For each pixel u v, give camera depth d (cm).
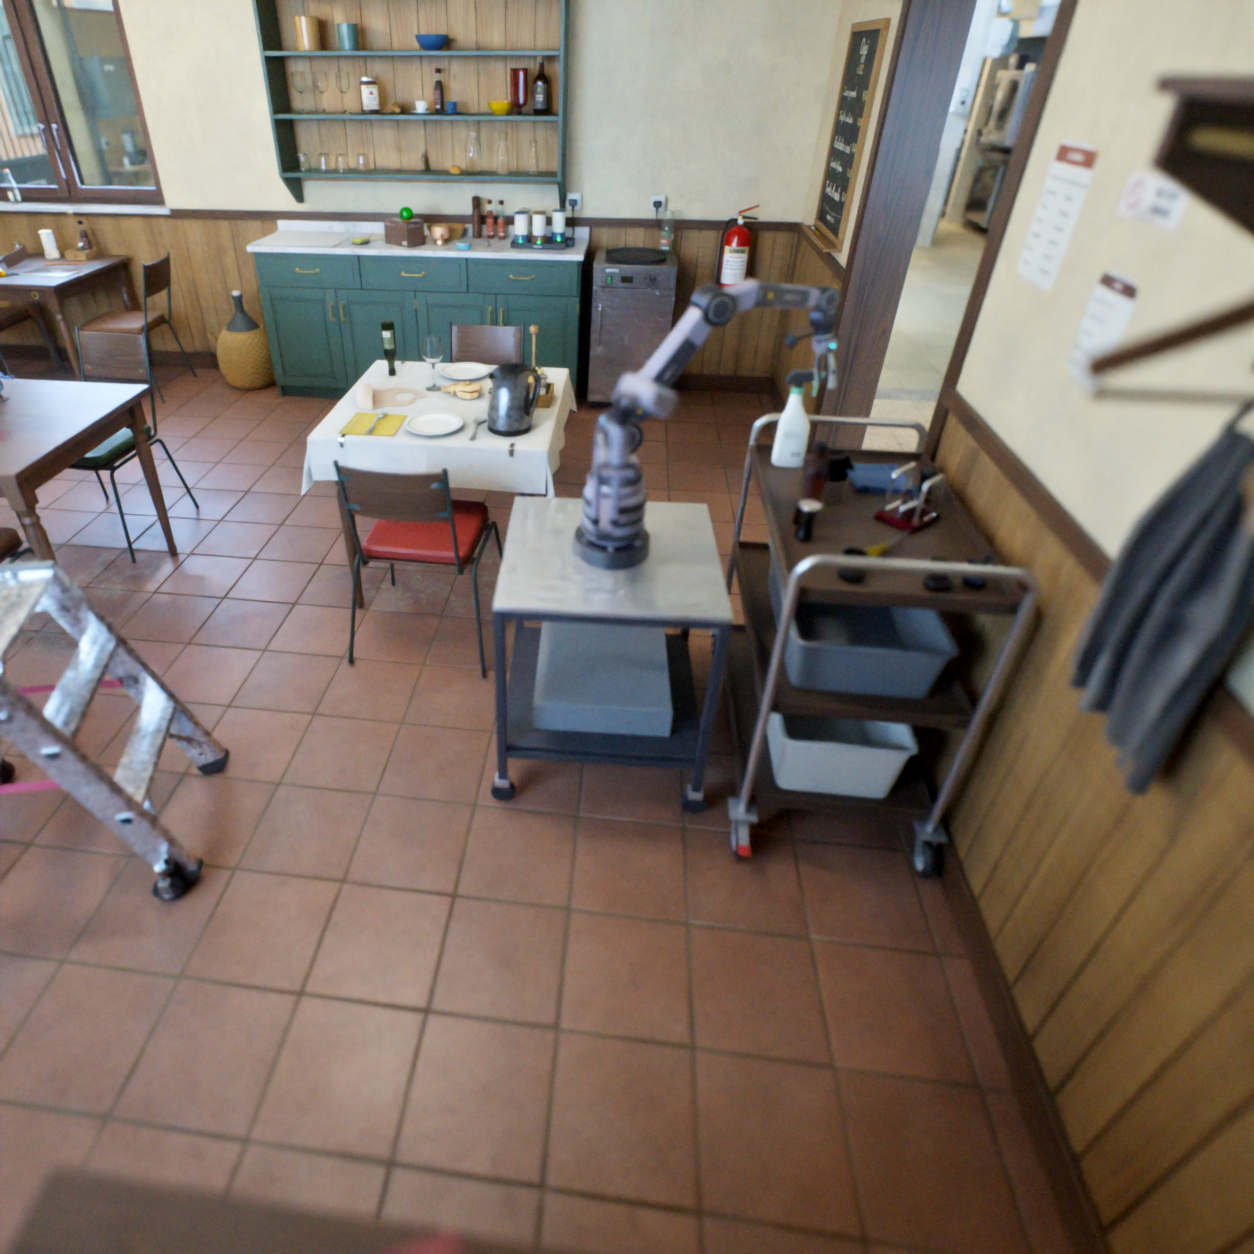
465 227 471.6
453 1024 177.0
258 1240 85.0
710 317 178.3
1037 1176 152.7
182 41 441.3
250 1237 85.3
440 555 258.3
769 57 409.1
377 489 233.4
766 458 231.2
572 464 419.4
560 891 205.0
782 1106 163.0
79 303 536.4
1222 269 125.4
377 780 236.6
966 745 186.8
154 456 428.8
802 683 195.9
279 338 479.1
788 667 200.1
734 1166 154.3
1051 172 179.7
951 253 868.5
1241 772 114.7
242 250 501.5
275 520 369.5
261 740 250.5
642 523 203.8
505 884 206.7
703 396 503.2
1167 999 125.9
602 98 429.2
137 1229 85.9
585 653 235.9
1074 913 151.5
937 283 753.4
